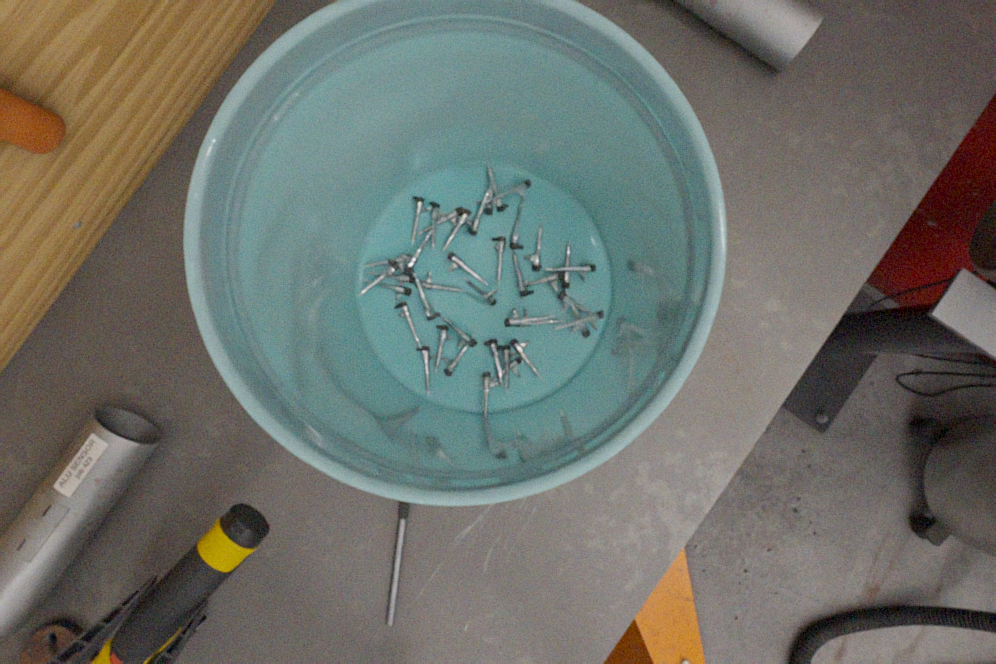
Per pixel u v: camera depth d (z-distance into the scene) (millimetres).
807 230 624
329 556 611
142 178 619
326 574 611
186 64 577
